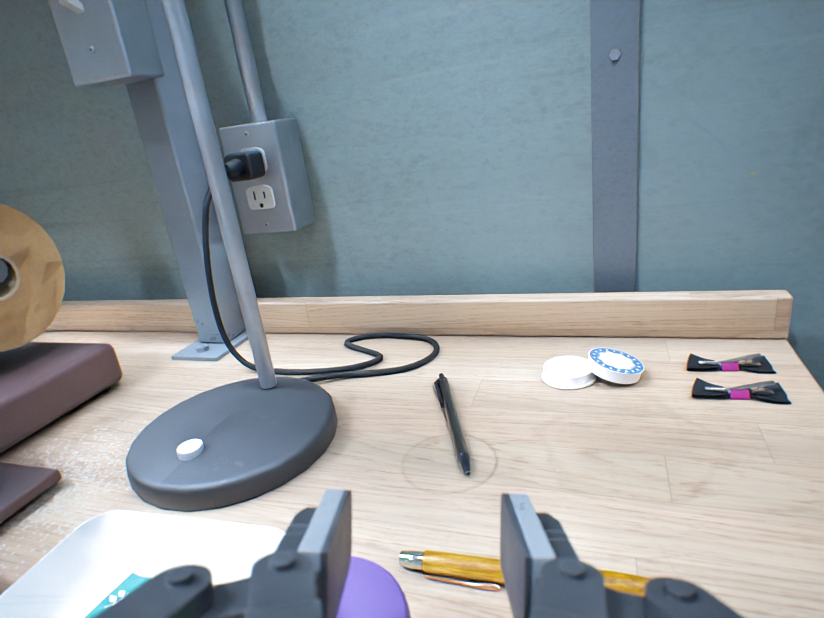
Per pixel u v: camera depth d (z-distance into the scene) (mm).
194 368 581
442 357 524
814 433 346
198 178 580
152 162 562
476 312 551
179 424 422
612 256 532
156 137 549
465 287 599
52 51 660
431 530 312
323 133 586
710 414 380
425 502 334
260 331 442
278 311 633
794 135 451
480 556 289
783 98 445
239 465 364
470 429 402
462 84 521
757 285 503
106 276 772
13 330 498
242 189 589
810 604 239
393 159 571
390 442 401
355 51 542
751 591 249
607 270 538
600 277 543
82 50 486
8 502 368
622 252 527
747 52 441
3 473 403
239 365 572
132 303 710
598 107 487
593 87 483
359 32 534
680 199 497
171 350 641
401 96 544
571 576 103
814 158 453
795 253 483
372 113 560
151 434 419
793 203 469
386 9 518
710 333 484
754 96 450
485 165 542
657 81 469
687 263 515
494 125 526
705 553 272
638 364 439
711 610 94
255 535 297
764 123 455
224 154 635
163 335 696
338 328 614
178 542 311
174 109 548
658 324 496
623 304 500
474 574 270
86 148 698
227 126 620
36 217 774
